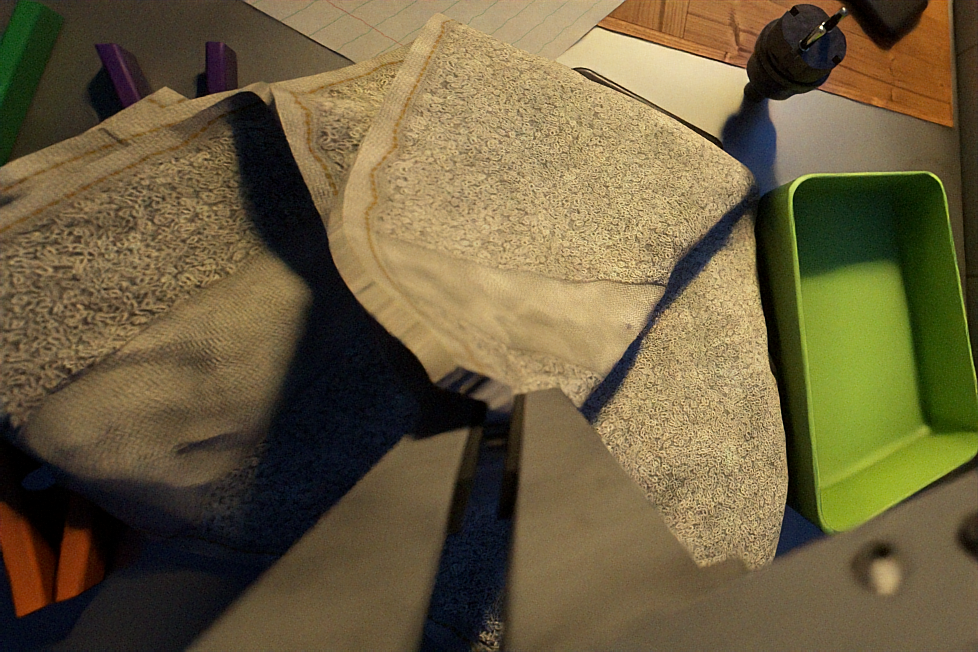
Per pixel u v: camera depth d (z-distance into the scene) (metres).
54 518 0.125
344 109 0.149
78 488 0.119
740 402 0.205
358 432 0.143
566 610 0.055
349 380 0.141
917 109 0.372
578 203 0.181
